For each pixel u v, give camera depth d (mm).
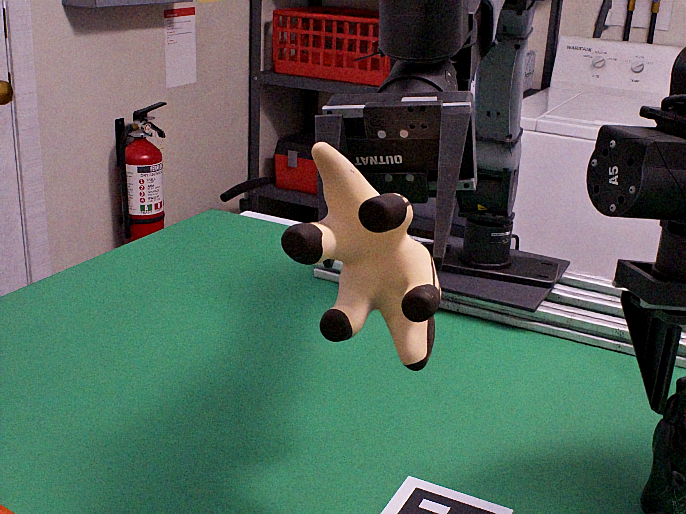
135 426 744
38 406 766
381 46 600
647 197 573
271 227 1286
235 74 2567
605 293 1057
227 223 1294
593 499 675
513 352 922
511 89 921
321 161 470
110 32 2038
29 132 1853
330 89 2498
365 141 548
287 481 680
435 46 580
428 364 886
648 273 671
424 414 789
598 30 2403
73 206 2053
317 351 902
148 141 2125
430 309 451
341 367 870
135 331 924
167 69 2266
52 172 1964
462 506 659
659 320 644
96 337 905
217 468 691
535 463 721
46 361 848
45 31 1851
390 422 773
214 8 2398
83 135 2032
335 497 663
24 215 1909
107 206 2166
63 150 1982
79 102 1995
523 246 1994
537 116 1921
